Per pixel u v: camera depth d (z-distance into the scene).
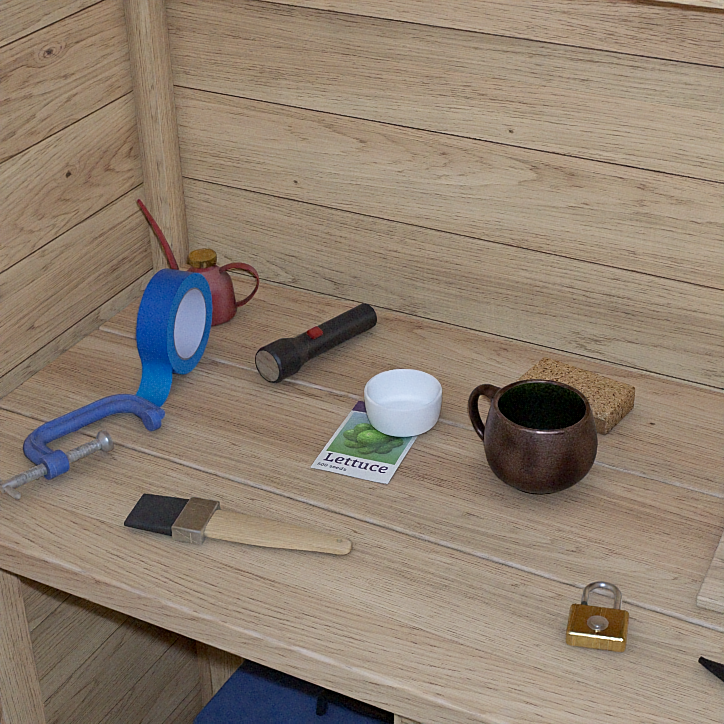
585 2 1.438
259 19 1.635
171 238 1.813
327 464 1.430
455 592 1.263
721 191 1.463
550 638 1.209
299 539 1.313
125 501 1.389
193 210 1.820
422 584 1.273
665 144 1.468
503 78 1.521
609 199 1.529
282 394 1.546
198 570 1.297
